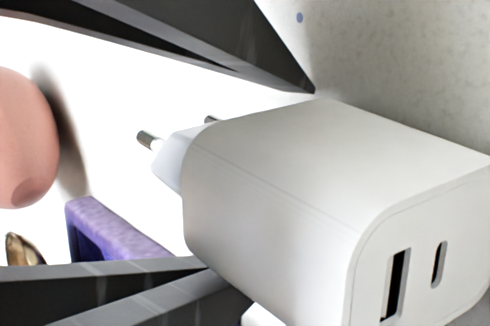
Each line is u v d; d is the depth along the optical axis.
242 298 0.123
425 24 0.116
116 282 0.122
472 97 0.111
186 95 0.193
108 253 0.243
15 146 0.258
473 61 0.109
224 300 0.118
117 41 0.122
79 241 0.275
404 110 0.126
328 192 0.092
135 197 0.241
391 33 0.123
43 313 0.116
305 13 0.142
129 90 0.224
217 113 0.181
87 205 0.269
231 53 0.108
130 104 0.226
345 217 0.088
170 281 0.127
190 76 0.189
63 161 0.301
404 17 0.120
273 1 0.150
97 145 0.261
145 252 0.226
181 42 0.107
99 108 0.250
